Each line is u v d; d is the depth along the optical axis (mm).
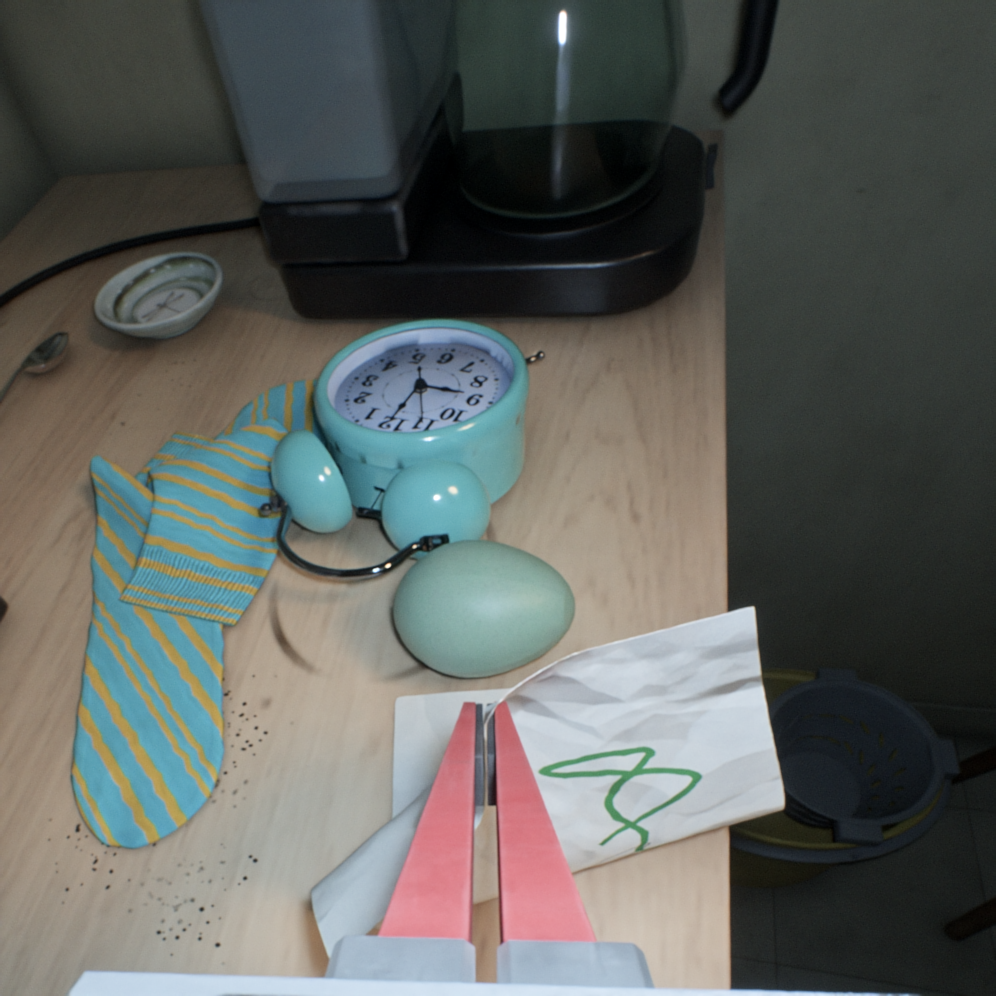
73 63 619
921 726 931
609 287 422
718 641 160
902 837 901
